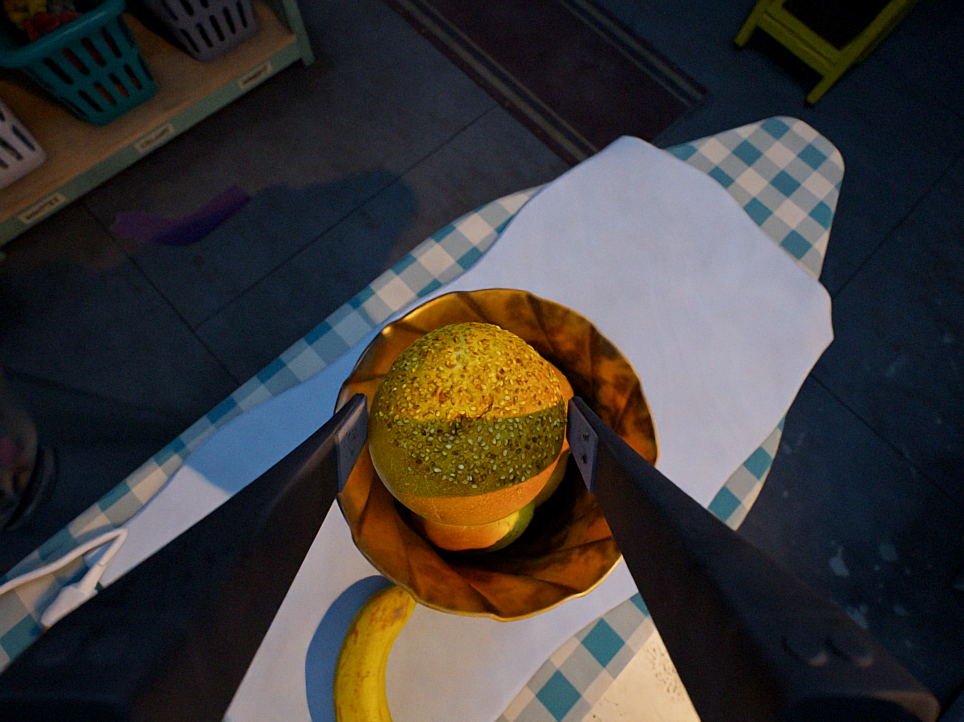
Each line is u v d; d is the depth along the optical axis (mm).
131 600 67
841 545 1251
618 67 1641
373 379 257
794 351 428
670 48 1684
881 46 1746
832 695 55
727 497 391
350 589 354
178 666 62
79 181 1320
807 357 427
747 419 409
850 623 66
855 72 1704
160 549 79
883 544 1258
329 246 1398
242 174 1446
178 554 77
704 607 74
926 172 1601
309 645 343
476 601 220
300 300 1348
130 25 1430
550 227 449
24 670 56
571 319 260
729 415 409
